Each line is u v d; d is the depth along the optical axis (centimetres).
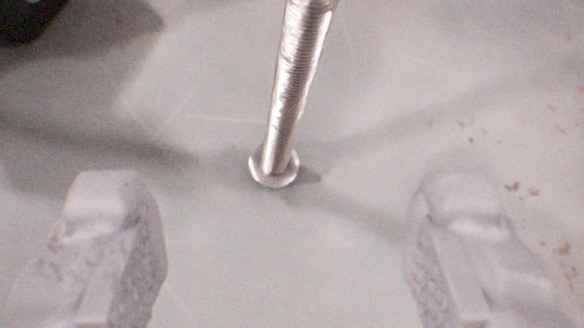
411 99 26.8
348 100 26.4
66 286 9.1
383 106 26.5
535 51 28.5
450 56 27.8
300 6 10.8
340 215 24.5
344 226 24.4
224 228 23.7
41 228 22.9
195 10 27.1
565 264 24.9
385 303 23.5
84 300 8.6
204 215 23.8
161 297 22.5
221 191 24.3
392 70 27.2
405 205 25.0
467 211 10.1
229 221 23.9
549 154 26.7
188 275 22.9
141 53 26.0
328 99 26.3
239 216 24.0
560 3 29.7
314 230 24.2
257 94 26.0
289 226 24.1
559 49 28.7
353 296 23.4
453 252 9.6
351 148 25.6
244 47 26.7
